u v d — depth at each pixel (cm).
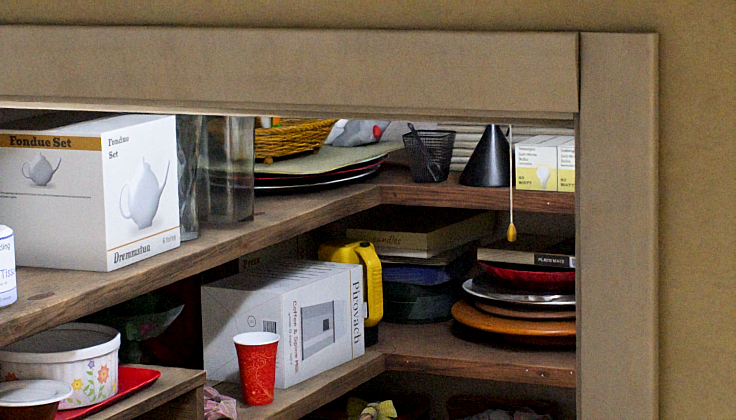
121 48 167.4
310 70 160.2
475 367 352.9
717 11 146.3
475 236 387.3
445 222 381.0
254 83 162.9
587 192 152.0
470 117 160.2
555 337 361.8
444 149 369.2
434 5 156.0
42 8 171.9
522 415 376.7
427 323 382.0
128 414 284.6
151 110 173.2
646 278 150.5
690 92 148.2
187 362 356.1
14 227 287.2
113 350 286.4
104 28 167.9
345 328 352.5
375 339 365.9
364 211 410.4
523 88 152.7
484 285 366.3
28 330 257.1
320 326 344.9
